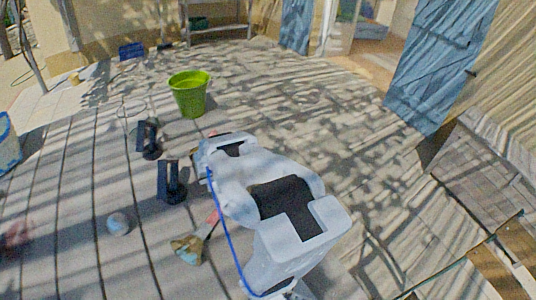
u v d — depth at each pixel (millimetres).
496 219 972
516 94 963
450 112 1571
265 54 3073
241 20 3752
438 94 1590
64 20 2210
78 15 2305
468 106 1391
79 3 2203
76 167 451
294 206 122
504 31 887
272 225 107
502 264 279
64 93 2193
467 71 1265
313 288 306
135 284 289
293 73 2625
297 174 146
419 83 1734
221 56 2944
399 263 994
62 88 2290
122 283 286
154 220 379
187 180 453
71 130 553
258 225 107
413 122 1929
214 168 184
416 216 1216
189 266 324
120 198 405
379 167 1531
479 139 1031
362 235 1135
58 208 365
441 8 1251
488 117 1220
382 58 3604
